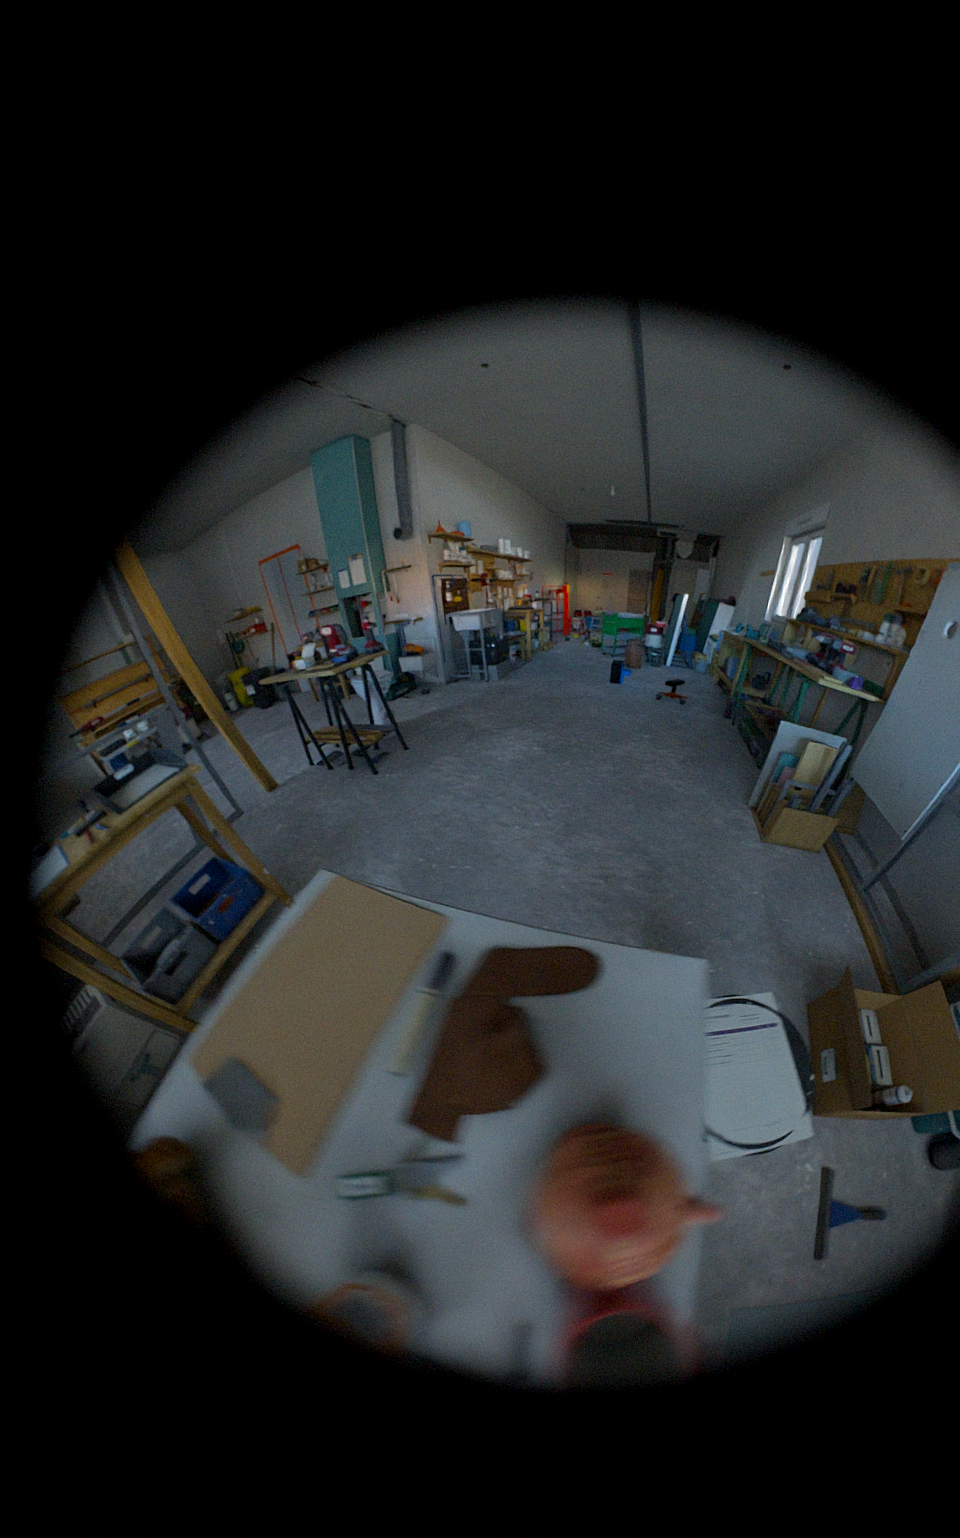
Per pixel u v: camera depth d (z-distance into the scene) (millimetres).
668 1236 93
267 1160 153
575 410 1568
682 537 6419
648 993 317
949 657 754
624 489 3545
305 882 1260
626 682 3789
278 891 999
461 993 293
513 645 4695
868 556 1381
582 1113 230
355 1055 242
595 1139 132
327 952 319
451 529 2649
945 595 706
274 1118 180
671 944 1152
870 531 1295
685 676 4350
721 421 1465
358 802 1736
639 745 2385
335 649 1584
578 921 1218
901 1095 525
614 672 3601
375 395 1027
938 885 1009
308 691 3917
